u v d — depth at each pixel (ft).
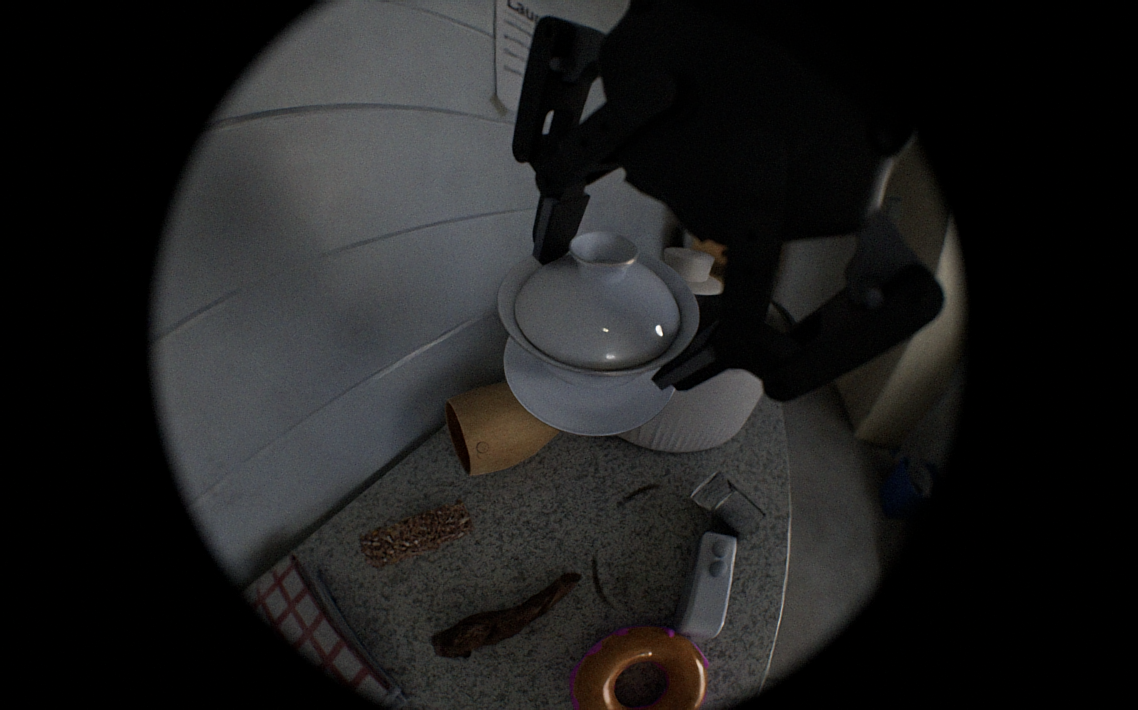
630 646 0.327
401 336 0.908
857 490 2.342
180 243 0.191
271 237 0.426
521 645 0.391
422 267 0.914
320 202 0.521
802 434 3.767
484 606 0.485
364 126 0.534
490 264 1.226
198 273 0.258
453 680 0.274
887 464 2.294
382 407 0.884
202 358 0.294
